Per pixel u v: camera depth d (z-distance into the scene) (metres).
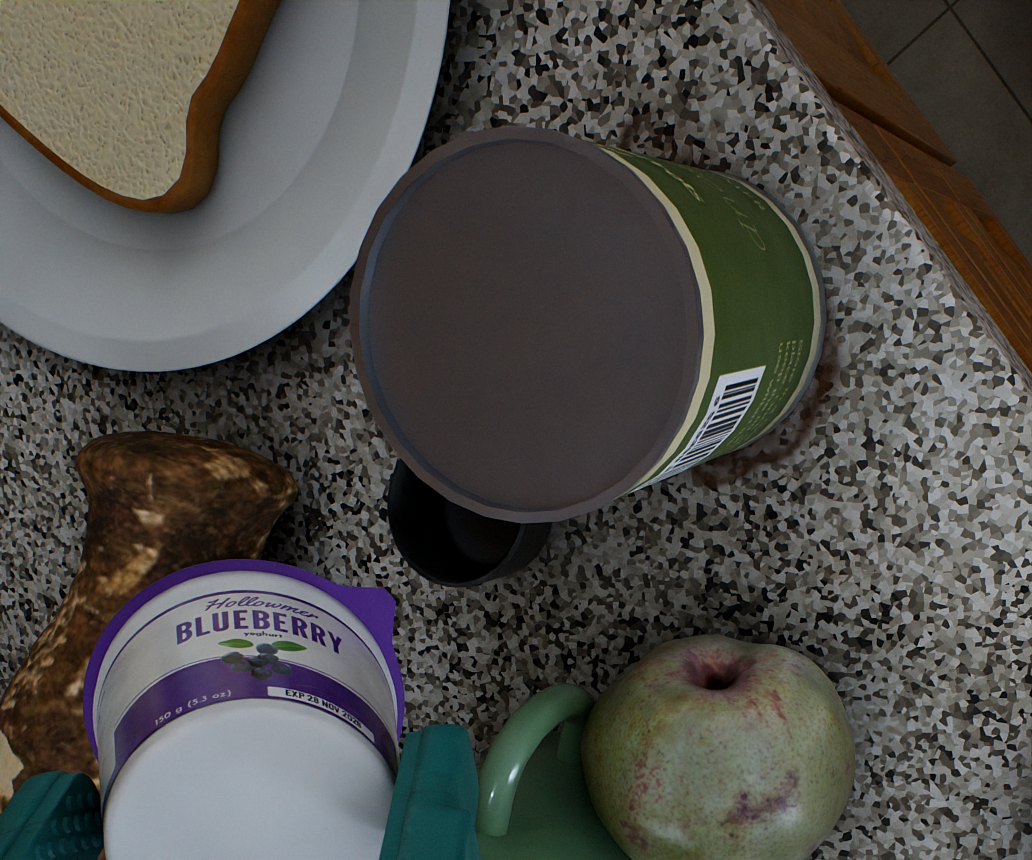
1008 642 0.357
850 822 0.393
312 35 0.363
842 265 0.338
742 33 0.326
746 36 0.326
